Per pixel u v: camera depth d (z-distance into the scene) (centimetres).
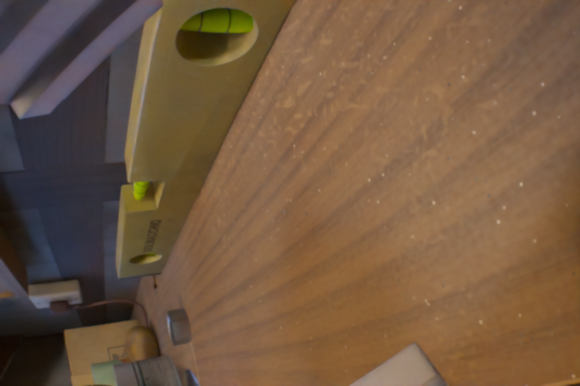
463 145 9.5
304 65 15.6
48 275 56.3
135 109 20.4
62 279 59.8
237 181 23.0
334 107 14.2
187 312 38.2
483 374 9.3
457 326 10.1
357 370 14.3
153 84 17.9
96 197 38.3
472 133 9.3
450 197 10.1
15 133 25.8
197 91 19.3
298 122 16.5
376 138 12.4
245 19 16.9
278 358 20.4
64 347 104.2
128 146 24.2
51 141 28.2
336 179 14.5
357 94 13.0
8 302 64.4
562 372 7.3
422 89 10.5
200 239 31.1
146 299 65.8
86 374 73.9
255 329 22.8
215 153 25.4
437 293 10.7
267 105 18.8
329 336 15.8
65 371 101.6
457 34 9.2
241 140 22.0
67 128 27.5
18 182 31.5
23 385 94.8
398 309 12.2
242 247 23.3
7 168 29.4
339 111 14.0
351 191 13.8
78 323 96.9
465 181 9.6
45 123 26.1
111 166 34.0
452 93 9.6
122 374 46.2
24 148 27.7
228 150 23.9
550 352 7.6
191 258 34.3
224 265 26.5
